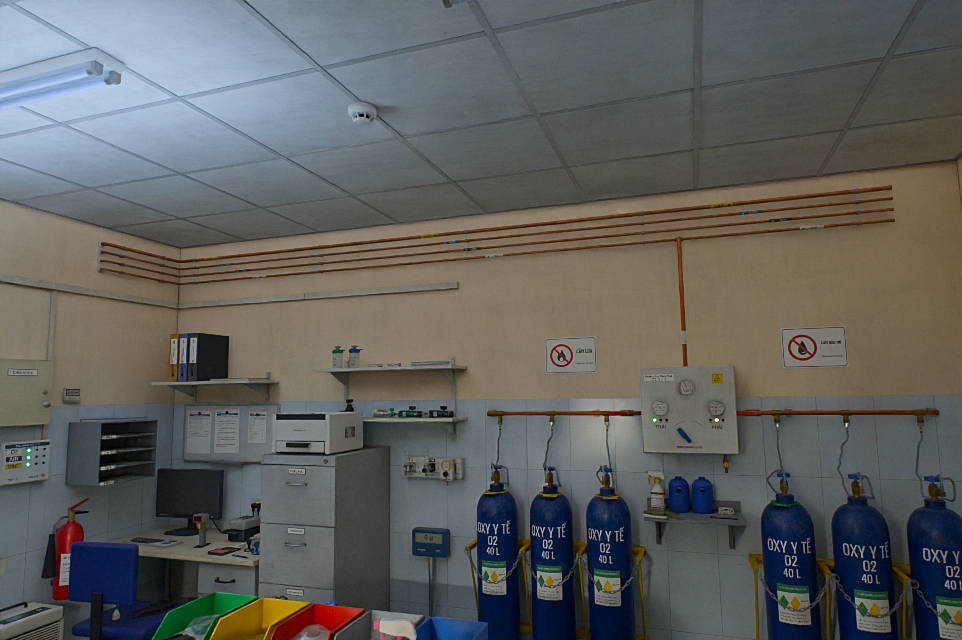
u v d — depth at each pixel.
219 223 3.876
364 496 3.463
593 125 2.518
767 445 3.107
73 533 3.473
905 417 2.926
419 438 3.733
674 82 2.174
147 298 4.184
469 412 3.646
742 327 3.204
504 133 2.583
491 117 2.430
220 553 3.431
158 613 3.321
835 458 3.004
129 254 4.094
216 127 2.484
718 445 3.044
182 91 2.186
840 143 2.743
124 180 3.077
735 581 3.091
